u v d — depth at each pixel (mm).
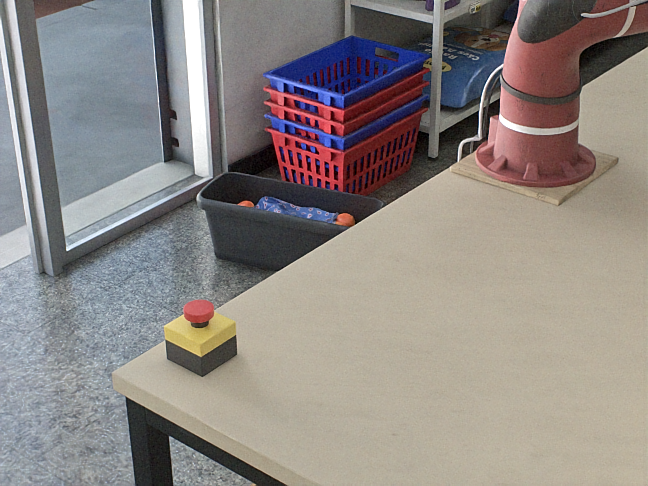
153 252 3367
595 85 2400
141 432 1552
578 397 1466
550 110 1931
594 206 1925
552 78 1891
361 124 3489
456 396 1471
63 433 2638
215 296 3151
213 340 1504
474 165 2040
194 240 3428
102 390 2781
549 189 1955
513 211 1912
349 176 3540
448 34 4256
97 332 3001
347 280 1723
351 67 3830
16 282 3226
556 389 1482
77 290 3185
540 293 1686
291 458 1368
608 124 2222
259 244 3235
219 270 3273
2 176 3822
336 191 3259
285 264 3235
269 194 3351
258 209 3166
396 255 1787
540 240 1825
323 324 1619
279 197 3341
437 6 3638
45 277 3248
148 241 3425
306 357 1549
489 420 1427
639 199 1945
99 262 3319
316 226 3102
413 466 1353
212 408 1454
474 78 3960
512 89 1931
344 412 1444
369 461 1361
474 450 1377
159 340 2966
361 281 1720
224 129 3646
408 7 3743
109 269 3284
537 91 1910
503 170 1998
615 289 1694
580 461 1358
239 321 1628
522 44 1864
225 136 3656
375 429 1414
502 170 1998
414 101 3662
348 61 3821
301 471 1347
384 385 1493
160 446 1575
